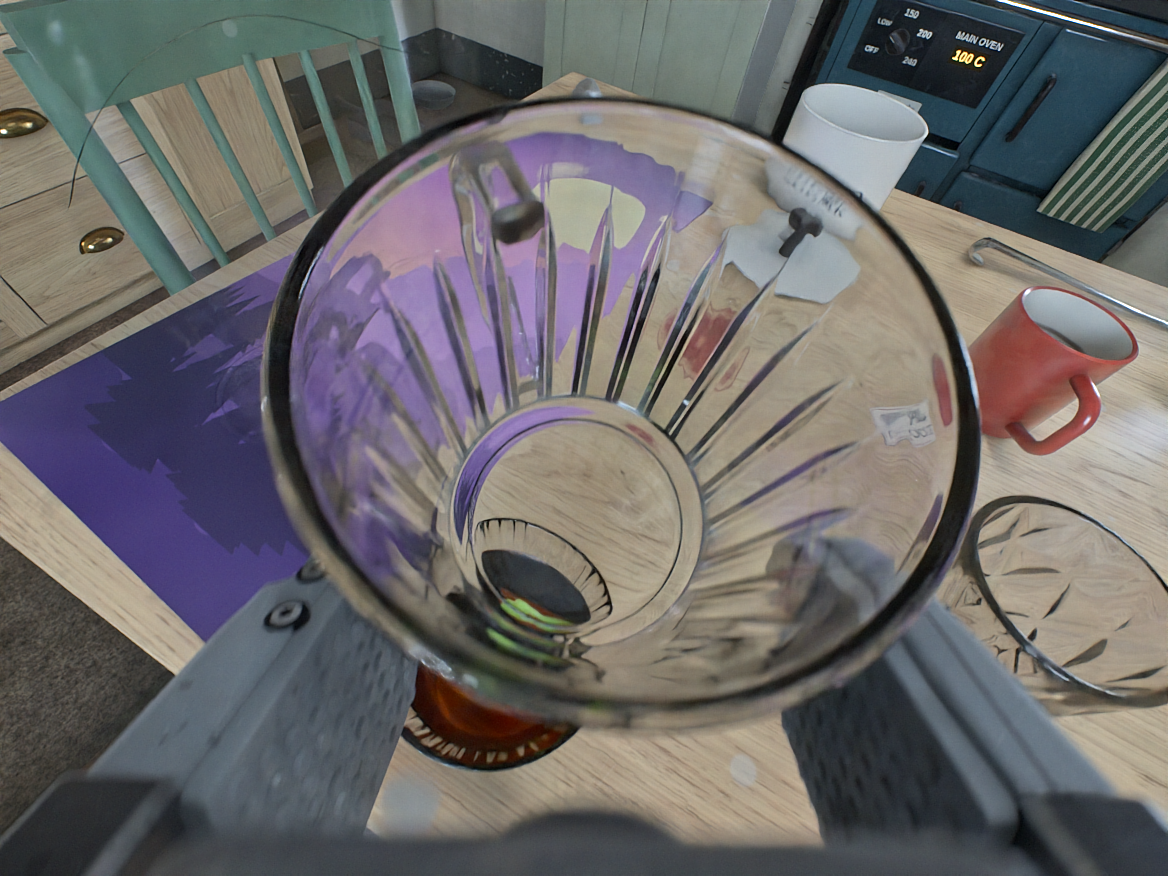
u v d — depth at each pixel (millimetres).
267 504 307
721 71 1561
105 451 315
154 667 910
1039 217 1534
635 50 1631
